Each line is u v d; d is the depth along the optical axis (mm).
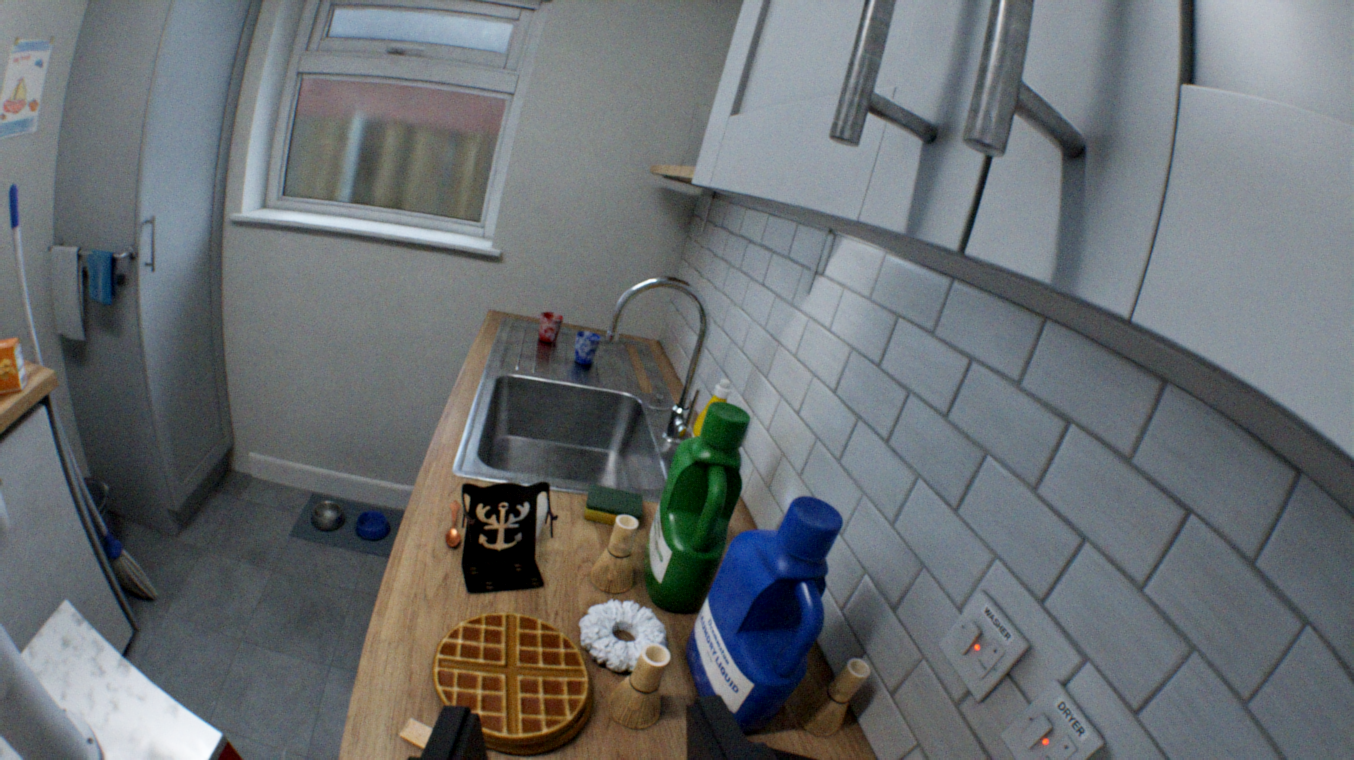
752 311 1100
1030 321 428
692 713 87
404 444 1802
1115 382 325
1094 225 101
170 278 1043
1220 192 61
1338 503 98
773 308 1005
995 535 430
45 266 662
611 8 1331
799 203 275
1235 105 51
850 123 159
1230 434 208
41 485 468
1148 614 246
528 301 1689
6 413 343
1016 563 396
